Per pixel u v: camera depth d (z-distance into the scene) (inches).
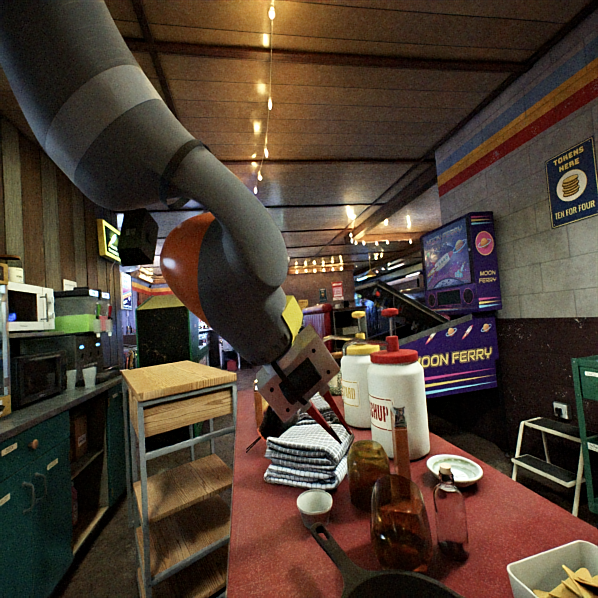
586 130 76.95
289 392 16.81
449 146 123.89
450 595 12.14
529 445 97.31
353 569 13.60
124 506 93.86
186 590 58.48
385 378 26.30
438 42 78.29
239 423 39.73
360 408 33.57
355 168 142.19
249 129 105.40
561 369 86.11
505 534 16.88
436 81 91.69
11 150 91.50
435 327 98.58
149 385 58.10
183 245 13.89
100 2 11.55
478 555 15.66
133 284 325.30
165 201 12.54
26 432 55.91
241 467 27.52
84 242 130.18
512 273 99.10
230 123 101.19
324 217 210.13
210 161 12.98
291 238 257.34
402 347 96.14
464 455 25.71
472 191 113.44
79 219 127.34
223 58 76.25
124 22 65.53
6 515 50.51
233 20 67.10
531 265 92.66
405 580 13.07
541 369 91.70
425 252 124.39
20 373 65.56
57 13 10.21
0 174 86.60
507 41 80.61
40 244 101.44
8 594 49.72
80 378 89.93
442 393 97.82
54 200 110.87
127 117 11.52
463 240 103.05
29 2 9.78
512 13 72.93
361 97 95.09
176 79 81.23
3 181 87.55
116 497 90.39
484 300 98.64
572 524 17.22
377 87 91.51
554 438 89.42
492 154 103.95
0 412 57.93
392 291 97.54
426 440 26.19
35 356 70.44
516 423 101.30
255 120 100.97
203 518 66.35
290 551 17.03
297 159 128.90
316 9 66.56
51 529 61.26
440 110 105.57
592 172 76.10
